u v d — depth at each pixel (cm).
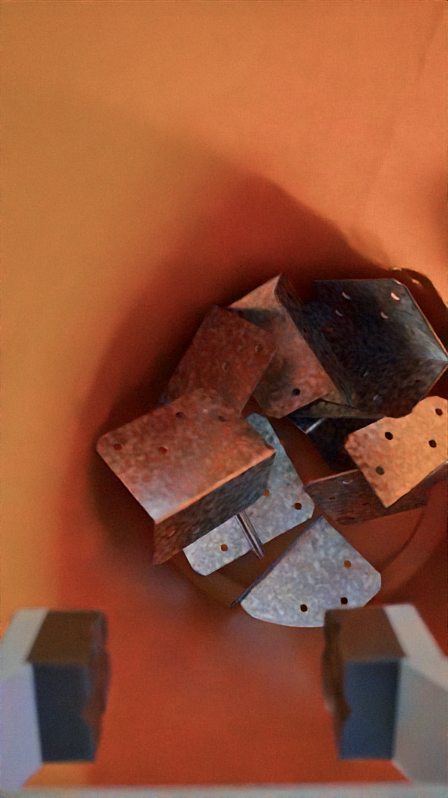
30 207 17.6
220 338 33.0
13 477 21.4
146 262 25.5
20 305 19.8
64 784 16.2
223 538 36.8
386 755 9.6
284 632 34.7
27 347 21.2
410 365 31.7
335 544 36.3
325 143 22.2
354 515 35.4
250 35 16.8
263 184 24.3
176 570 35.9
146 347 32.1
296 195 25.5
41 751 9.5
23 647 9.5
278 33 16.9
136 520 34.4
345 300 32.5
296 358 34.0
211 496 28.3
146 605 29.0
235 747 22.4
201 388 32.0
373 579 35.7
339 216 27.2
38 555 22.1
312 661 31.0
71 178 18.2
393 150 22.2
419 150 21.9
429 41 17.2
